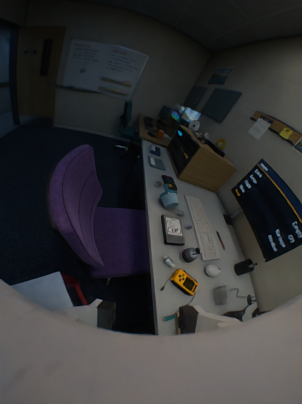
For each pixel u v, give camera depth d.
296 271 0.320
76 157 0.339
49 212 0.211
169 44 1.021
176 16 0.495
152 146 1.054
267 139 0.597
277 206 0.440
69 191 0.290
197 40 0.888
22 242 0.736
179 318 0.064
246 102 0.730
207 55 1.109
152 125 1.646
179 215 0.660
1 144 1.126
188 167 0.812
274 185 0.467
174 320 0.314
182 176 0.876
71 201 0.292
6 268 0.537
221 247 0.637
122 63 1.277
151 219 0.567
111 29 0.742
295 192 0.418
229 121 0.958
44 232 0.898
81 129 2.196
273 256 0.403
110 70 1.353
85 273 0.866
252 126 0.703
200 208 0.757
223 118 1.021
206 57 1.144
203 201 0.860
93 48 0.963
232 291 0.465
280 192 0.430
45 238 0.873
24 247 0.725
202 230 0.635
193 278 0.452
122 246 0.707
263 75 0.476
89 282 0.833
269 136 0.578
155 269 0.424
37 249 0.781
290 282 0.328
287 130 0.427
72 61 1.058
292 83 0.280
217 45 0.796
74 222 0.247
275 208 0.450
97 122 2.152
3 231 0.673
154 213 0.598
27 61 0.689
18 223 0.799
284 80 0.326
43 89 1.224
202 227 0.650
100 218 0.757
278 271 0.422
